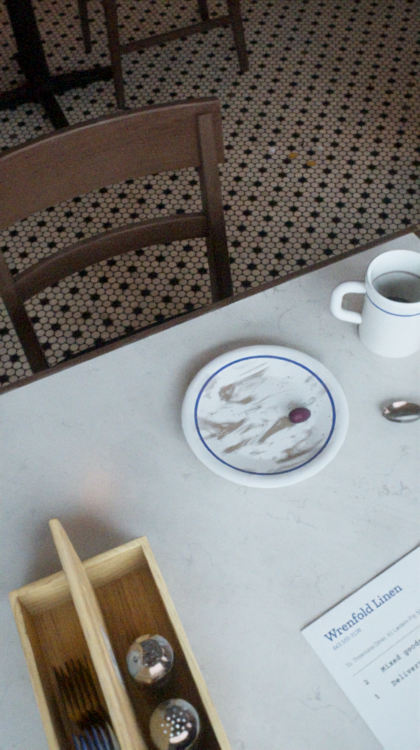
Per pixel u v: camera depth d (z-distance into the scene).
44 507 0.759
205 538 0.731
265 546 0.723
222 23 2.313
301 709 0.636
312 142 2.246
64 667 0.659
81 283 1.953
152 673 0.577
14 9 2.164
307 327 0.880
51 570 0.720
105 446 0.798
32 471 0.784
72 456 0.793
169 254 1.999
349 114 2.318
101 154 1.068
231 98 2.396
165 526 0.741
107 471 0.780
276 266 1.955
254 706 0.640
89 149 1.055
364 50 2.518
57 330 1.863
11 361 1.813
